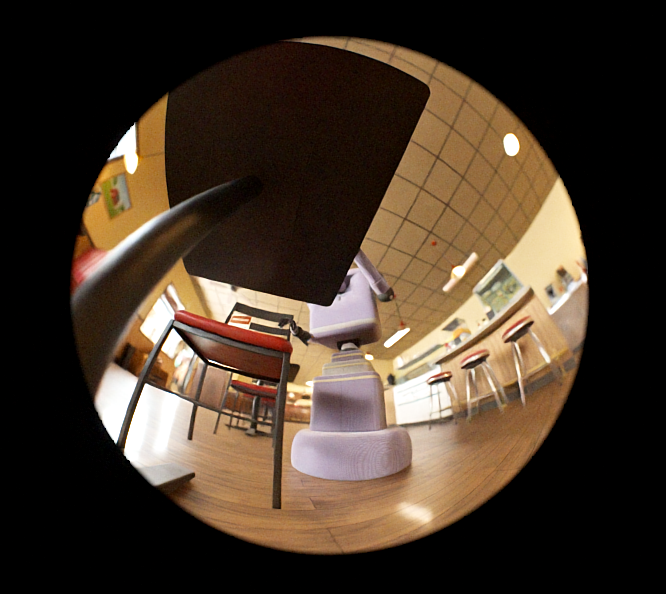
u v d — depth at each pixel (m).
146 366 0.227
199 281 3.565
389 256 2.994
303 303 4.070
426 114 1.103
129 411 0.132
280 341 0.419
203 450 0.328
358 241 0.517
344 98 0.206
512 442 0.173
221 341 0.374
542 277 1.596
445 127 1.169
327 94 0.198
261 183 0.365
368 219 0.459
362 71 0.141
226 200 0.238
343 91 0.190
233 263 0.586
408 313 4.289
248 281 0.657
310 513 0.135
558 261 1.165
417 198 2.122
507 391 0.881
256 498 0.157
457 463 0.247
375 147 0.301
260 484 0.229
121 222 1.005
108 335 0.056
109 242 0.882
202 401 2.395
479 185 1.679
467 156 1.394
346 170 0.355
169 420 0.468
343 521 0.110
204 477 0.163
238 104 0.191
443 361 1.905
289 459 0.533
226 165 0.312
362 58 0.110
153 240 0.111
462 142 1.254
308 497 0.201
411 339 5.434
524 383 0.724
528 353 0.794
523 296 0.886
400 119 0.232
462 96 0.674
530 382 0.661
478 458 0.210
